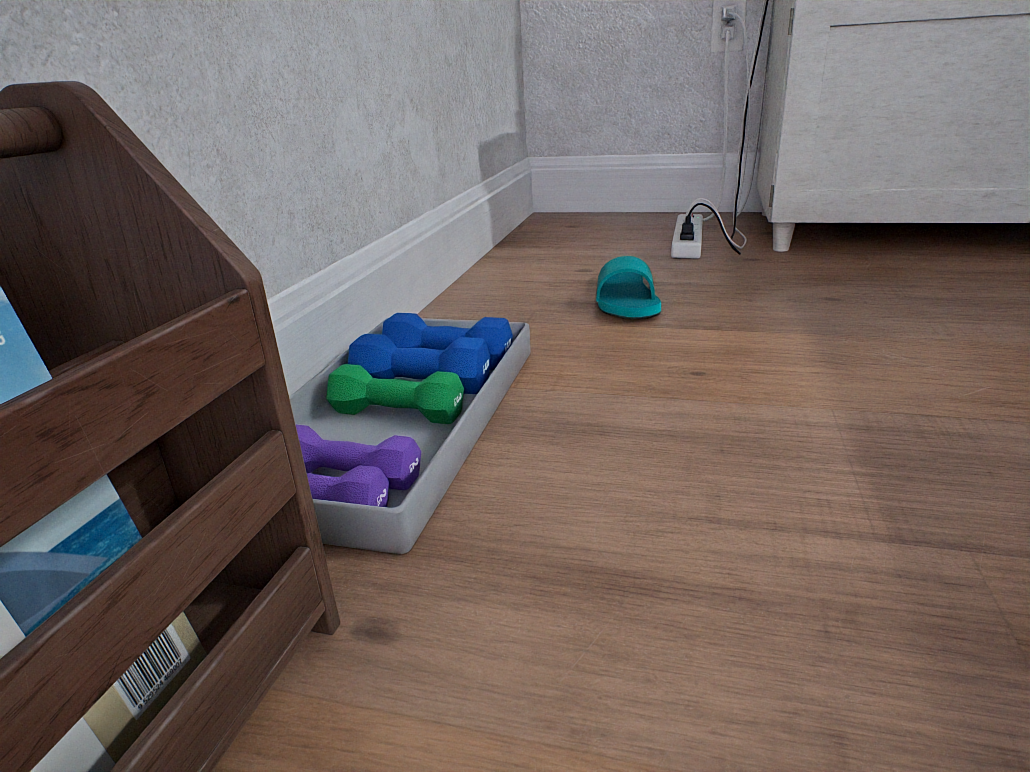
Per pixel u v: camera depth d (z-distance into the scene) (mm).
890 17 1078
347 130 864
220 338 337
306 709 415
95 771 332
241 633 370
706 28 1518
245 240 684
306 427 649
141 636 300
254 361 365
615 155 1684
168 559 313
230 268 354
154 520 428
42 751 256
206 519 336
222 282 359
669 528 556
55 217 368
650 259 1307
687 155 1639
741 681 417
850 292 1070
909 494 581
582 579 507
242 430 403
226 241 357
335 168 842
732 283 1143
